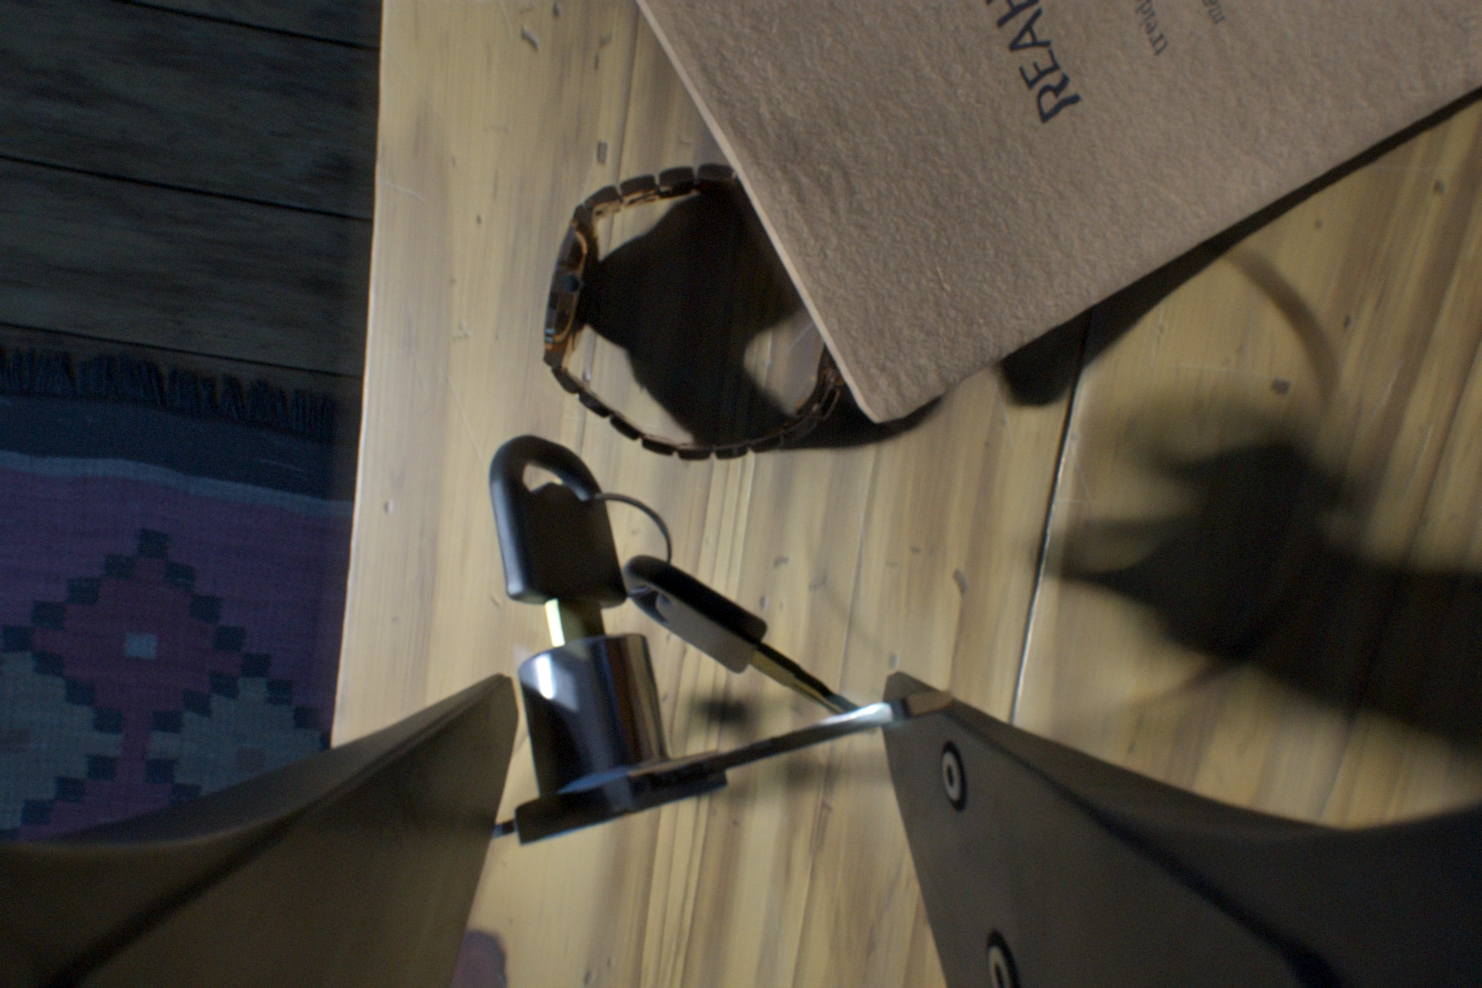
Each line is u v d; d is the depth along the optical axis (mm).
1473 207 194
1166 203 190
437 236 204
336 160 917
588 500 141
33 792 1011
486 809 126
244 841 66
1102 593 208
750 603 212
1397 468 201
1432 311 197
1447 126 192
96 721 998
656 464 208
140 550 972
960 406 203
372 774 85
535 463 135
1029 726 212
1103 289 189
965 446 204
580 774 113
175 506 963
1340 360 199
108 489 963
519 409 208
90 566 976
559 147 200
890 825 217
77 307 948
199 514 963
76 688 994
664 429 207
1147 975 67
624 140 199
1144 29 187
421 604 215
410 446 210
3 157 952
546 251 203
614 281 203
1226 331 199
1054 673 211
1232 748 211
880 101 182
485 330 206
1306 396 200
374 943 89
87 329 951
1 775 1010
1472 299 196
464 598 214
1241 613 207
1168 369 200
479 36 198
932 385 183
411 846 97
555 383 207
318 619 972
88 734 1001
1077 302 189
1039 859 84
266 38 906
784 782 217
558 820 109
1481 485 201
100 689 994
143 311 946
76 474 963
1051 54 187
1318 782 211
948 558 208
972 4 185
